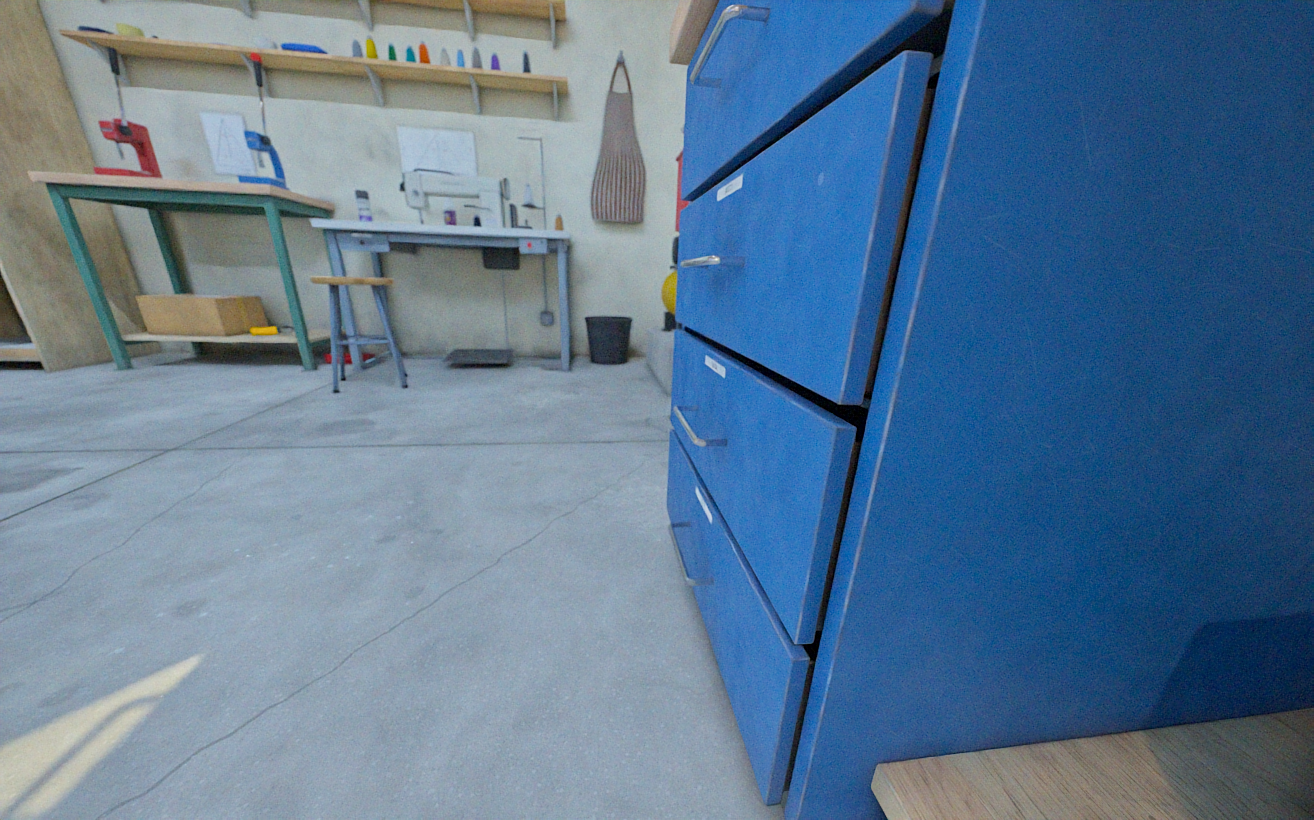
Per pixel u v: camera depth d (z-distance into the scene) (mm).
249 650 656
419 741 537
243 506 1045
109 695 581
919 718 352
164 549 880
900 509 276
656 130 2720
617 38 2536
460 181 2382
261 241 2646
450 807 472
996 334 243
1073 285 239
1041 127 208
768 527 382
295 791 482
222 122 2425
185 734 536
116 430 1486
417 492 1139
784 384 846
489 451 1416
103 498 1060
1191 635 362
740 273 441
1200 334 261
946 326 237
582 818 466
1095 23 196
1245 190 233
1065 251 232
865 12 238
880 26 226
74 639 665
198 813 460
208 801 470
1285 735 399
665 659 665
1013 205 220
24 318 2108
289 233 2651
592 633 708
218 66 2350
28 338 2453
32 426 1496
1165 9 198
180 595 760
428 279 2837
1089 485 290
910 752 366
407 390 2100
